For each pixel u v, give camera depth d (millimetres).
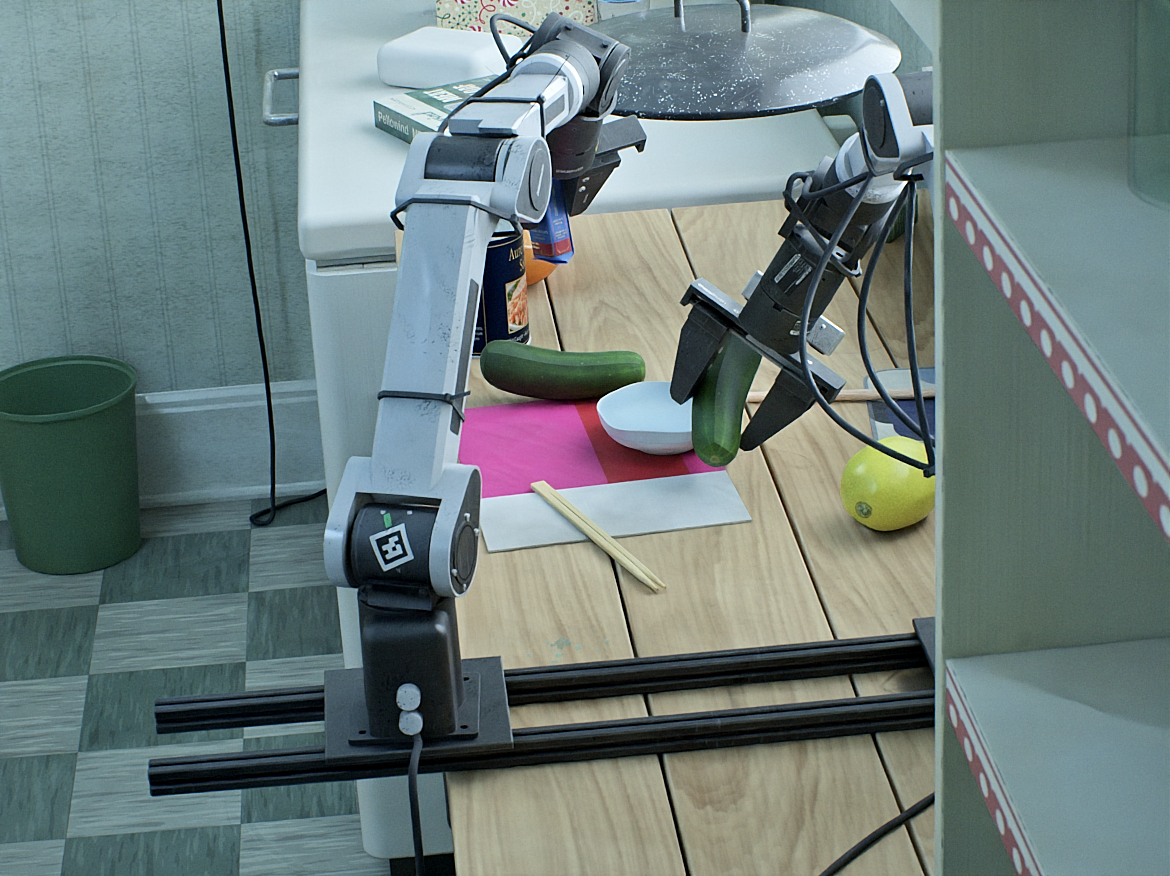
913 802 1839
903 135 1937
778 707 1928
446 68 3434
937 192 1460
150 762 1899
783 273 2235
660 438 2347
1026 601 1551
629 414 2434
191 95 4262
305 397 4460
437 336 1904
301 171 3210
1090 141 1441
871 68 2582
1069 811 1399
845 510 2268
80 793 3653
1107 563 1547
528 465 2379
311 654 3993
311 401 4460
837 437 2407
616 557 2194
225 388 4450
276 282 4395
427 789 3336
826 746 1915
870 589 2134
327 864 3462
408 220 1929
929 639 1996
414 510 1882
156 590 4212
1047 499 1527
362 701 1946
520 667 2046
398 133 3286
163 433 4457
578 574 2185
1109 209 1339
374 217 3051
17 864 3492
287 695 1986
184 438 4463
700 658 2005
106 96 4249
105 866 3480
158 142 4286
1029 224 1324
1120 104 1442
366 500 1915
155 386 4443
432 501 1914
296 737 3768
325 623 4082
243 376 4451
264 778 1897
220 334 4419
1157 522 1090
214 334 4418
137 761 3726
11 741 3793
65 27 4200
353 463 1910
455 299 1906
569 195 2388
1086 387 1187
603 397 2420
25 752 3763
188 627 4091
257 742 3760
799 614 2102
